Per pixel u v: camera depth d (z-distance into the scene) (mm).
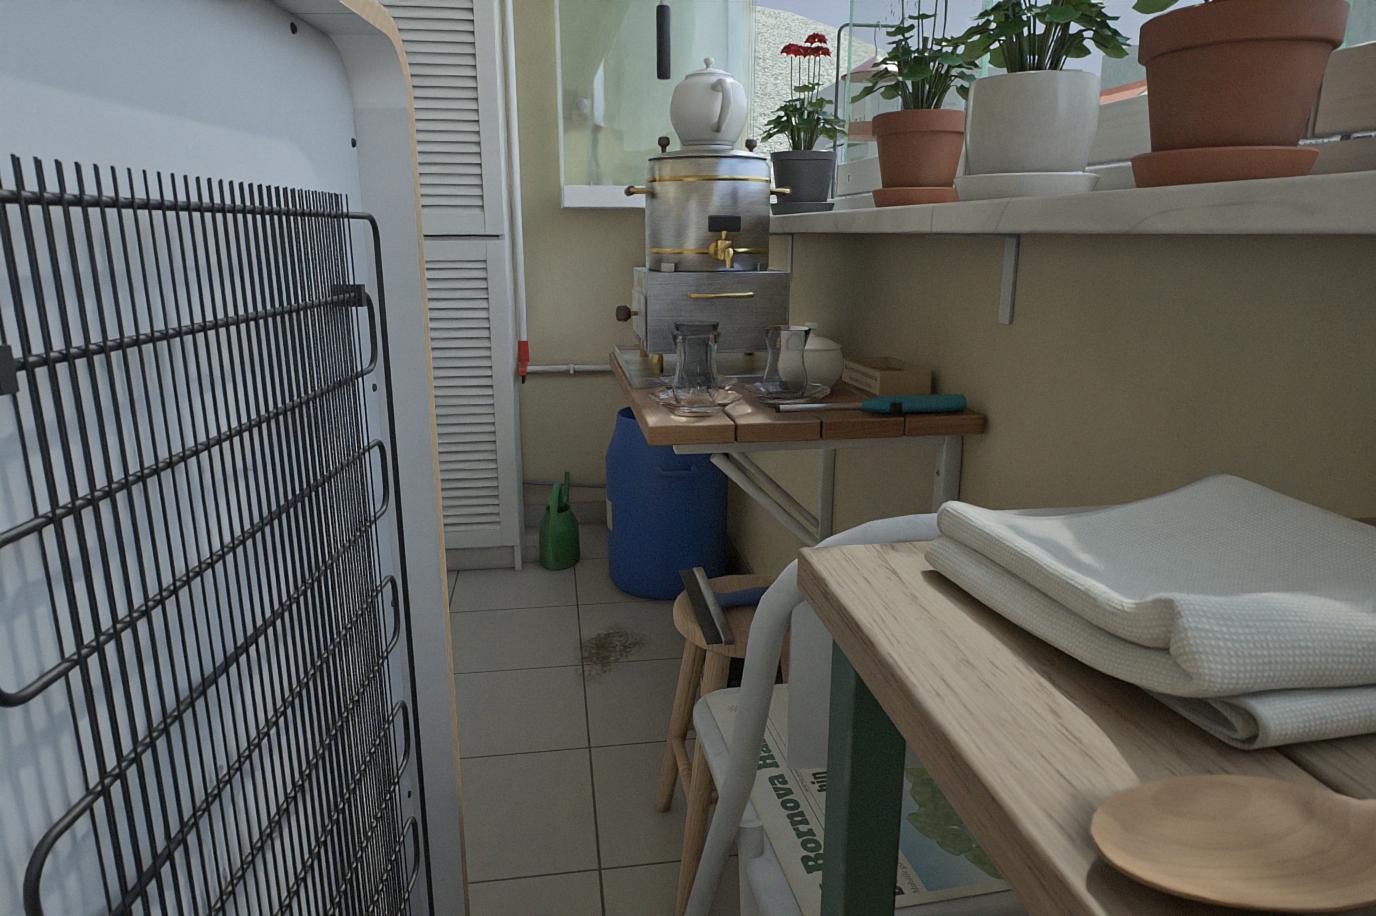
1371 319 556
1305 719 256
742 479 1086
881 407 1035
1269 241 632
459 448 2415
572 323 2792
